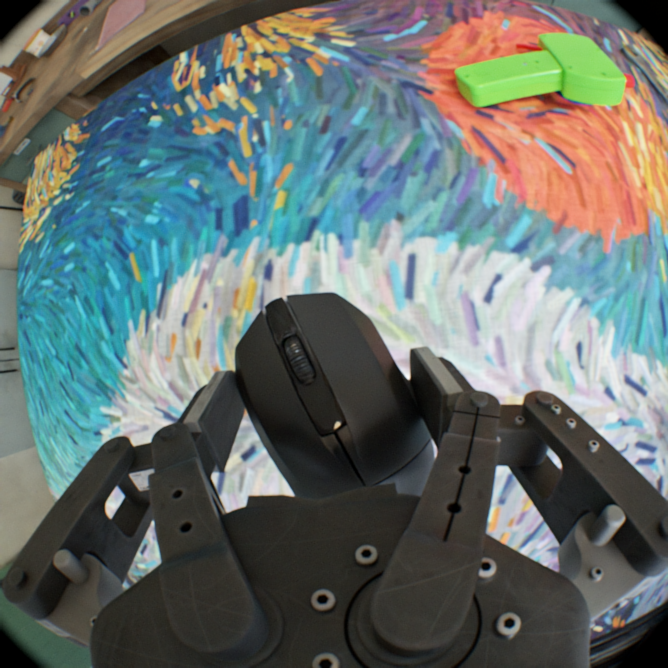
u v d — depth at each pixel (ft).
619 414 0.747
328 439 0.311
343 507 0.167
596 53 0.467
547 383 0.813
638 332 0.721
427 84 0.835
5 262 3.658
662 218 0.657
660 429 0.694
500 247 0.829
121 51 1.244
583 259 0.765
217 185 1.008
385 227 0.898
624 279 0.728
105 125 1.153
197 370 1.050
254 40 0.958
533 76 0.597
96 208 1.156
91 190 1.167
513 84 0.643
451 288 0.867
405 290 0.896
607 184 0.716
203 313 1.035
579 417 0.188
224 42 0.990
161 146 1.062
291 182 0.951
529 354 0.824
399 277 0.898
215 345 1.030
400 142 0.872
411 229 0.883
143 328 1.099
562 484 0.166
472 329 0.860
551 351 0.807
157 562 1.191
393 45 0.844
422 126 0.853
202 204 1.023
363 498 0.175
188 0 1.017
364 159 0.899
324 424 0.311
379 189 0.895
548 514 0.178
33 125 1.490
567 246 0.777
